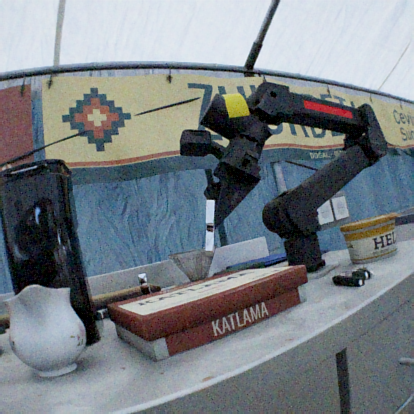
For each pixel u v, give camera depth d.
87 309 0.384
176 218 1.223
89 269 1.035
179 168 1.133
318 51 1.473
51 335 0.252
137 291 0.705
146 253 1.148
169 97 1.172
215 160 1.216
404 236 1.119
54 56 0.983
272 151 1.319
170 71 1.173
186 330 0.296
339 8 1.254
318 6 1.229
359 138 0.611
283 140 1.363
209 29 1.175
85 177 0.986
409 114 2.071
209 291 0.353
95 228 1.079
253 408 0.236
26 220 0.362
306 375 0.265
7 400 0.199
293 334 0.272
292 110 0.553
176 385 0.216
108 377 0.250
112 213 1.123
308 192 0.542
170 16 1.058
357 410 0.291
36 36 0.877
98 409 0.186
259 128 0.530
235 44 1.287
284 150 1.354
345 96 1.673
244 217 1.343
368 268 0.419
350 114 0.604
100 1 0.883
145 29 1.063
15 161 0.893
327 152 1.508
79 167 0.981
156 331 0.278
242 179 0.476
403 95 2.144
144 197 1.172
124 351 0.326
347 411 0.292
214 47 1.262
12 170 0.365
